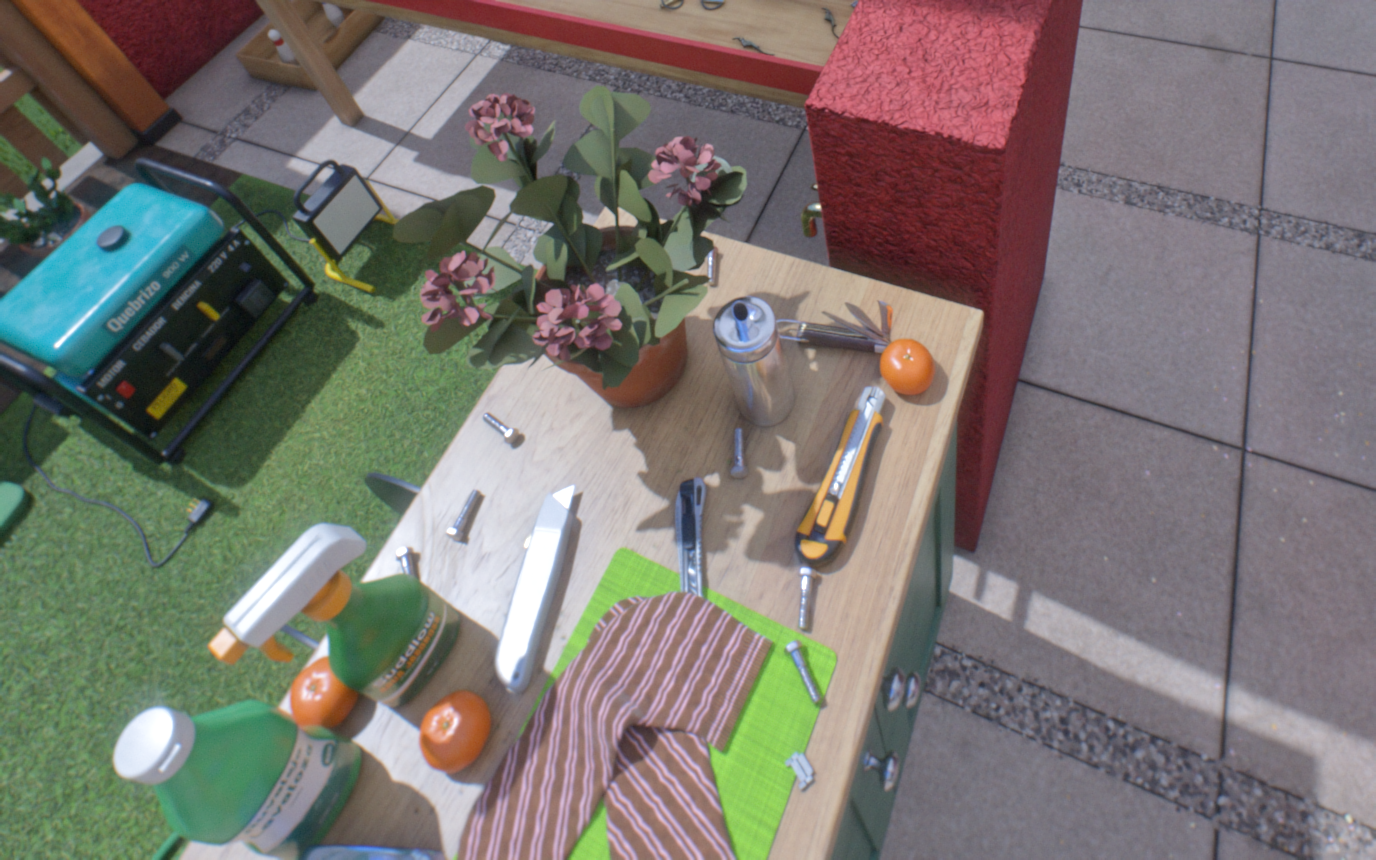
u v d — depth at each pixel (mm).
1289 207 2006
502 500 856
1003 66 899
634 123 857
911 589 1053
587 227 881
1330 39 2343
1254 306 1857
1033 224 1352
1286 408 1701
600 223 1076
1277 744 1355
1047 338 1860
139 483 1885
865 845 1126
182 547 1777
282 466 1870
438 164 2430
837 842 832
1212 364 1778
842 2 1800
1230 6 2475
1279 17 2422
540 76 2629
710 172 787
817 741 693
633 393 871
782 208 2180
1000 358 1260
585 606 781
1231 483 1620
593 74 2609
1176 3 2510
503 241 2216
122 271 1796
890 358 870
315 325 2110
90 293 1766
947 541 1272
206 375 1971
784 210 2175
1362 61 2277
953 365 895
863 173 937
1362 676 1400
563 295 699
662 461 863
